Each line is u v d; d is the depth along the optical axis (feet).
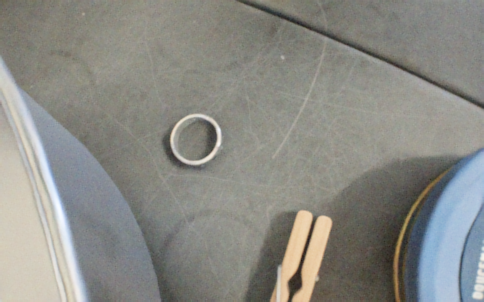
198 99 0.534
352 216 0.466
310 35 0.531
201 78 0.540
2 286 0.506
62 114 0.563
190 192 0.504
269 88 0.522
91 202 0.283
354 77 0.508
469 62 0.488
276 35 0.539
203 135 0.520
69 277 0.182
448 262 0.334
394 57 0.507
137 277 0.323
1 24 0.634
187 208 0.500
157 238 0.496
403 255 0.413
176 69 0.550
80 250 0.221
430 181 0.461
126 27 0.582
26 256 0.511
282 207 0.482
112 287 0.253
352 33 0.523
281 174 0.492
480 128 0.465
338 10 0.534
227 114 0.522
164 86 0.546
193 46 0.555
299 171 0.490
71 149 0.315
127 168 0.526
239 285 0.467
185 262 0.484
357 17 0.528
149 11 0.582
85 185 0.291
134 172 0.523
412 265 0.355
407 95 0.491
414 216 0.426
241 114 0.519
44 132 0.263
